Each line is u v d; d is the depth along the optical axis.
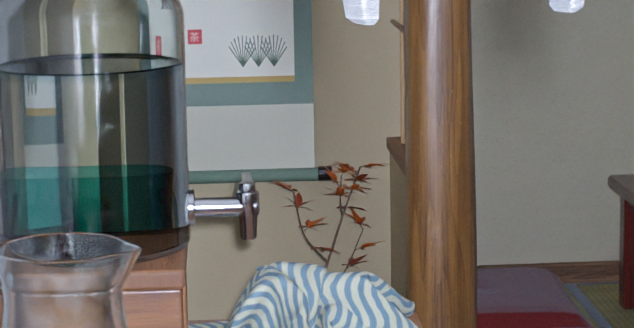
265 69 2.506
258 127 2.520
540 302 3.463
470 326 2.171
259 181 2.528
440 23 2.088
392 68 2.540
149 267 1.376
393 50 2.536
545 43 3.807
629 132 3.857
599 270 3.887
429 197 2.121
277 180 2.529
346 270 2.586
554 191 3.865
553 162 3.854
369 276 1.665
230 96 2.509
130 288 1.365
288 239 2.570
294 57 2.507
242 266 2.571
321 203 2.565
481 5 3.780
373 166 2.562
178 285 1.368
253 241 2.566
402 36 2.460
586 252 3.896
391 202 2.552
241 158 2.525
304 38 2.504
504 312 3.412
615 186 3.587
